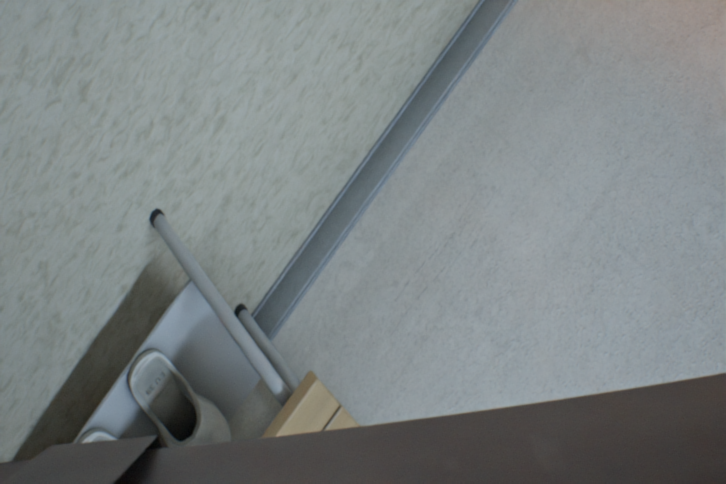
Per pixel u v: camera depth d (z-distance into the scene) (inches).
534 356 67.30
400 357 71.97
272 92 71.31
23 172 61.37
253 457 3.26
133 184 67.05
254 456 3.27
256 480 3.08
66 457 3.25
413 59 78.59
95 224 66.38
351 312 75.32
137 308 71.49
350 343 74.32
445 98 78.75
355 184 79.15
